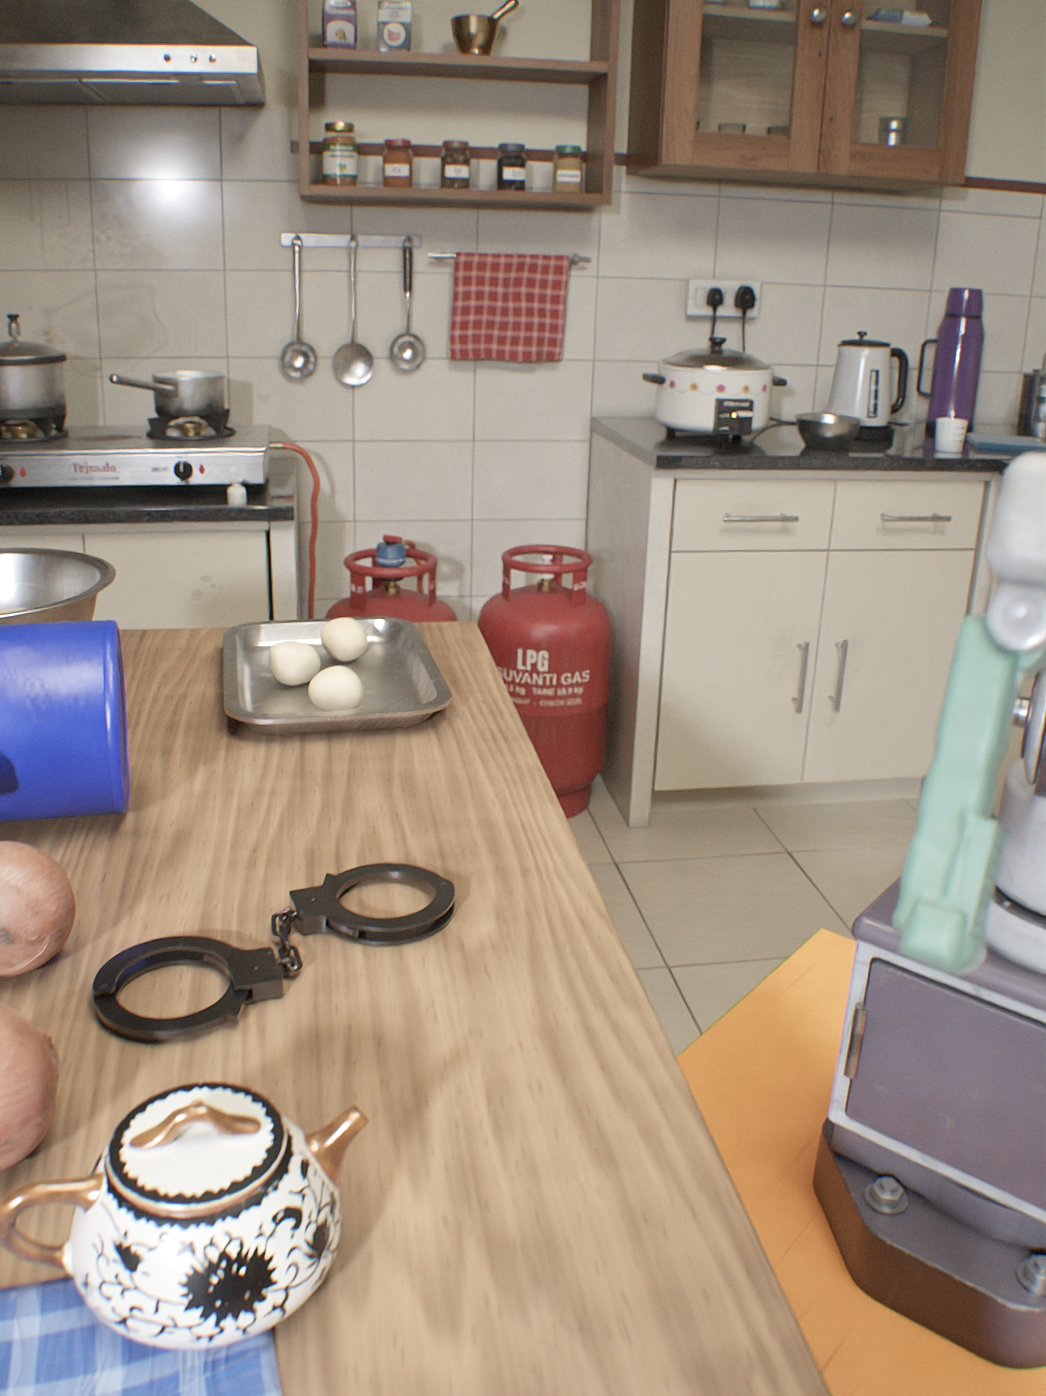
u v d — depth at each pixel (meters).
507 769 0.944
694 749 2.669
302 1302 0.432
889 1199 0.657
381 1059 0.596
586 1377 0.420
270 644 1.215
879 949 0.645
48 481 2.309
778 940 2.256
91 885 0.751
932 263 2.941
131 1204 0.419
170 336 2.711
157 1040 0.604
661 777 2.679
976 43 2.487
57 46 2.076
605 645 2.625
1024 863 0.603
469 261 2.720
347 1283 0.460
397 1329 0.439
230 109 2.570
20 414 2.348
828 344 2.969
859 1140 0.687
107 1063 0.584
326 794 0.892
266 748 0.971
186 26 2.151
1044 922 0.594
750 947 2.231
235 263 2.682
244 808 0.865
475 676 1.152
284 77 2.573
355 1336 0.435
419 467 2.908
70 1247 0.437
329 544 2.935
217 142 2.589
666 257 2.833
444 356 2.829
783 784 2.807
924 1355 0.614
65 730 0.767
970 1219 0.643
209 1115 0.438
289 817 0.853
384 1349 0.430
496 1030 0.622
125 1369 0.414
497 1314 0.447
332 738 0.995
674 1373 0.422
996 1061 0.607
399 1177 0.517
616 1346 0.434
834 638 2.633
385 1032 0.618
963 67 2.500
